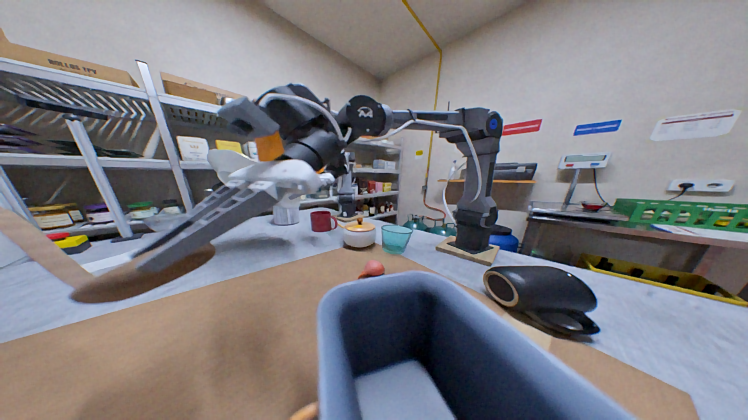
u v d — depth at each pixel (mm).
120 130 915
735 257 897
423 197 2082
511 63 1320
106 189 525
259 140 165
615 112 1053
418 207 2160
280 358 192
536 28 1198
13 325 241
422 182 2049
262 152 166
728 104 834
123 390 164
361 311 159
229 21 1115
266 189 138
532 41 1224
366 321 162
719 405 153
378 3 1208
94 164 502
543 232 1384
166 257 110
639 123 1005
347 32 1450
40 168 778
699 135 895
